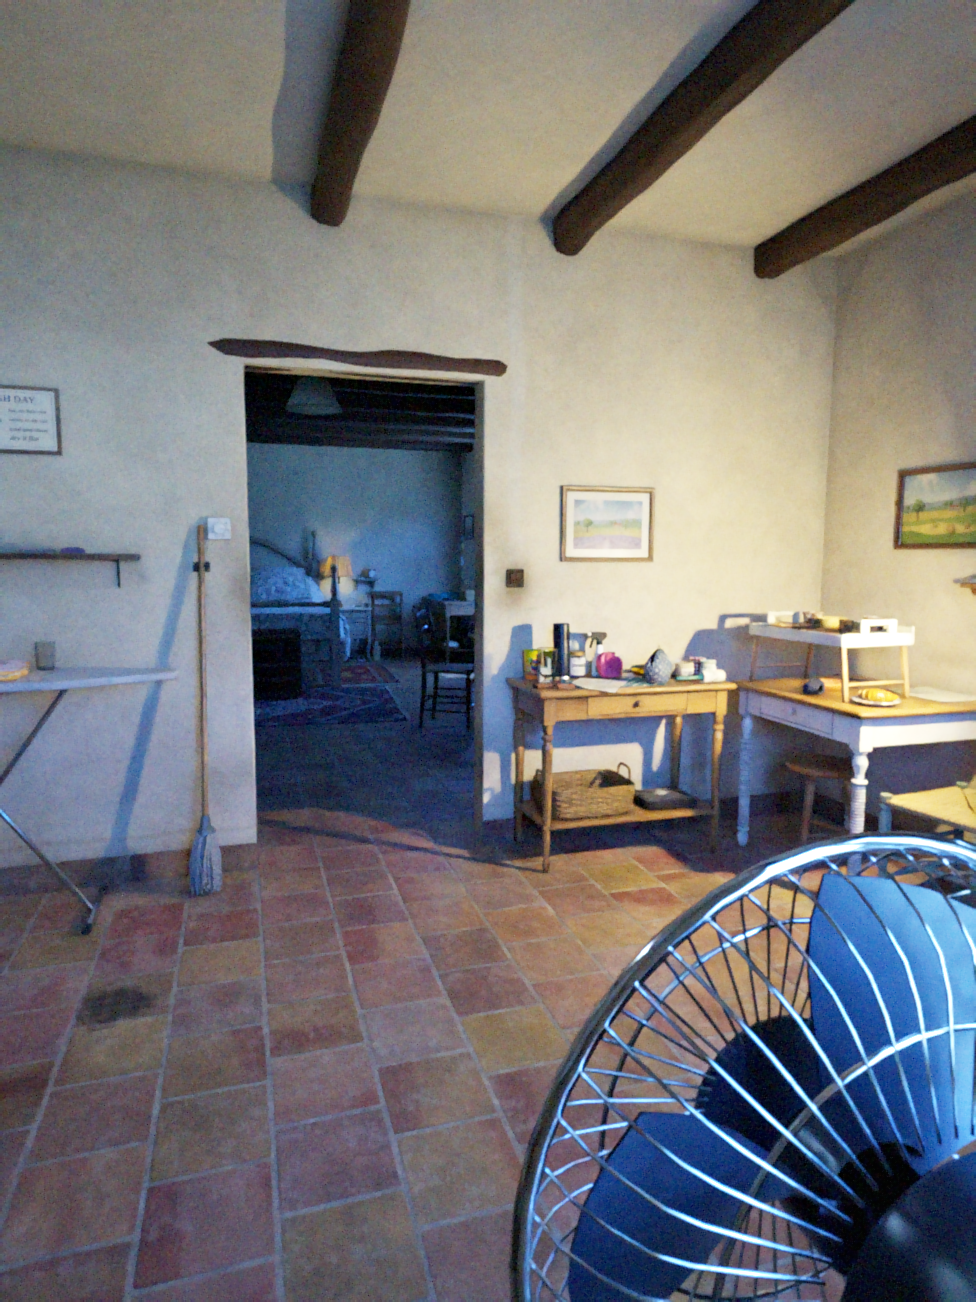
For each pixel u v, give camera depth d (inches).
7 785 120.99
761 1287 57.50
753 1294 13.80
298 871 131.48
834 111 103.24
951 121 105.76
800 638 127.65
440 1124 73.46
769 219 135.88
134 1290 57.19
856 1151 11.42
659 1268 11.73
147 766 126.43
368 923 113.07
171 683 126.16
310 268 125.69
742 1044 13.40
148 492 122.33
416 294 130.80
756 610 155.85
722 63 88.20
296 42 89.72
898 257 139.02
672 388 145.74
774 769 160.97
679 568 150.02
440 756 206.71
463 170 118.86
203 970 100.29
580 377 140.43
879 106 102.16
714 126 106.70
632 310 141.92
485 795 143.52
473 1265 59.04
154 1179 67.04
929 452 133.80
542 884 126.66
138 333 119.69
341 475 393.34
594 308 139.85
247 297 123.50
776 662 158.44
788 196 127.28
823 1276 58.41
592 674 143.28
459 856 138.28
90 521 120.46
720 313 146.94
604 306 140.34
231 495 125.81
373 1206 64.28
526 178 121.28
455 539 413.33
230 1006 92.37
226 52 91.61
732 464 150.95
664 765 153.54
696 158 115.18
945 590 131.50
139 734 125.59
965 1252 8.89
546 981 98.01
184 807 128.71
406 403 281.83
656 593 149.18
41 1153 70.01
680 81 96.69
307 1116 74.42
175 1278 58.03
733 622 154.64
